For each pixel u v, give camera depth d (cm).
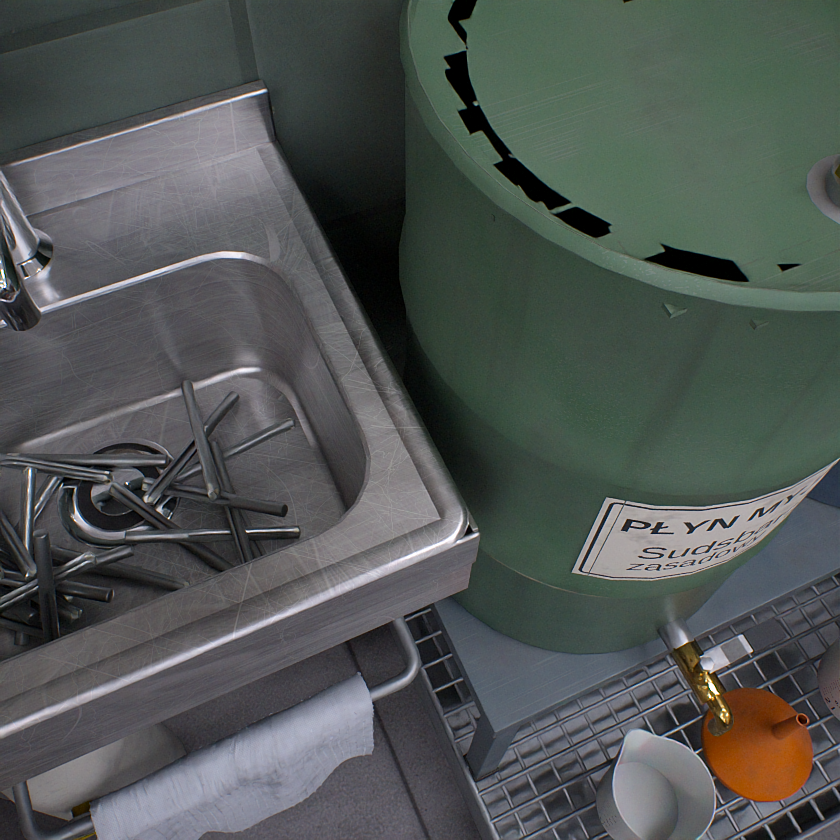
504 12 48.1
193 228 62.5
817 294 36.4
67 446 67.6
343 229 80.5
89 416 68.3
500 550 69.3
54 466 64.9
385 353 57.3
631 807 111.2
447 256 47.5
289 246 61.7
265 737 73.9
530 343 45.8
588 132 43.6
